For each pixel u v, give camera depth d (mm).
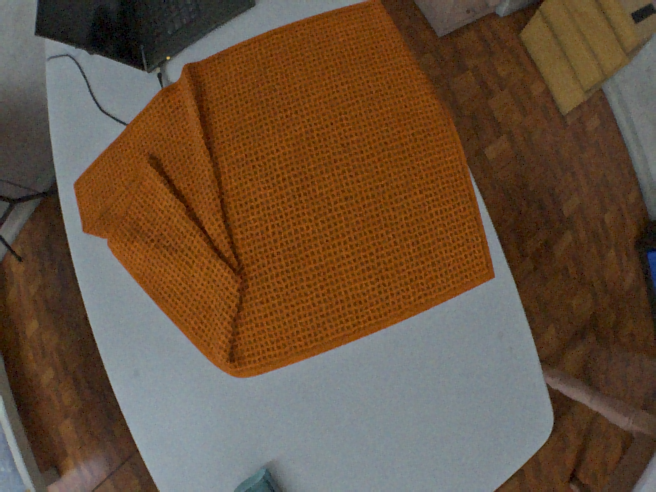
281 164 483
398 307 473
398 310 473
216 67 491
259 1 500
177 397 468
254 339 471
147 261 470
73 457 1160
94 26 368
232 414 467
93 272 477
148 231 472
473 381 470
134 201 476
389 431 466
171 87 485
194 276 467
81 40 338
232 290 455
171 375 470
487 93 1244
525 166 1229
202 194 475
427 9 1214
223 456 464
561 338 1194
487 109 1240
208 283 468
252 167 482
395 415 468
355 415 468
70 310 1197
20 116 804
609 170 1233
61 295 1200
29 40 628
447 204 480
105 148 488
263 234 478
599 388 1181
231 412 467
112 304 475
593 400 784
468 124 1236
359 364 471
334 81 489
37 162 1050
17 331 1189
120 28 429
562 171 1230
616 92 1167
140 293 476
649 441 486
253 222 479
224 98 488
